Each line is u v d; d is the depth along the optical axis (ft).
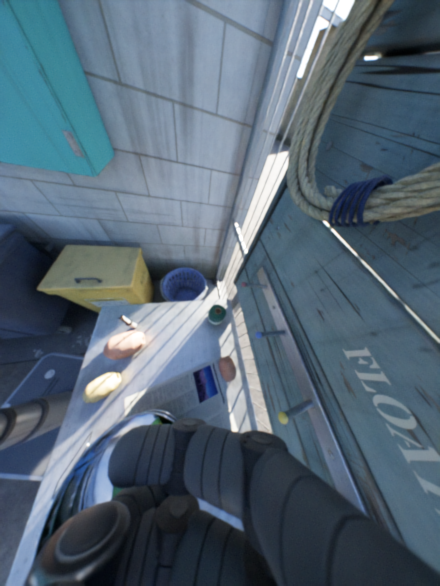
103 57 1.514
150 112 1.886
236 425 1.457
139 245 3.806
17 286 2.561
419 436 0.445
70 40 1.365
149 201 2.866
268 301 1.240
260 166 2.642
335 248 0.679
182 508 0.247
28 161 1.466
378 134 0.516
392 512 0.514
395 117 0.473
